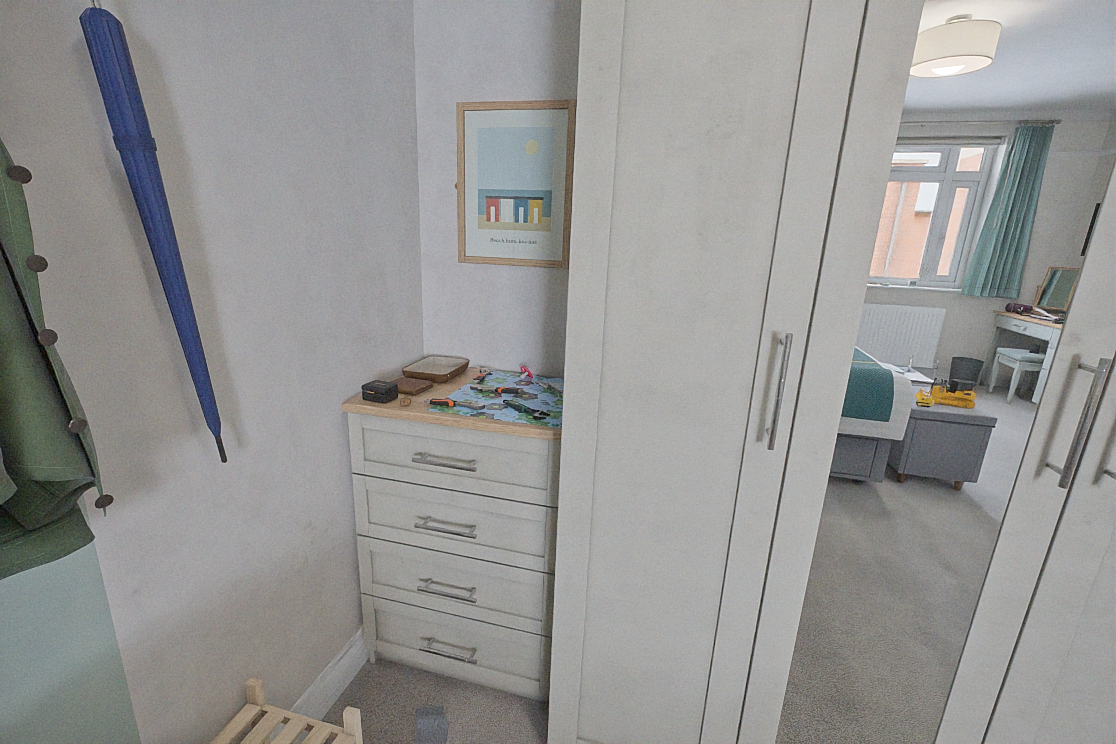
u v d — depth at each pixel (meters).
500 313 1.611
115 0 0.725
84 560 0.762
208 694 1.005
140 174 0.734
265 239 1.026
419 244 1.615
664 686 1.077
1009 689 0.886
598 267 0.885
